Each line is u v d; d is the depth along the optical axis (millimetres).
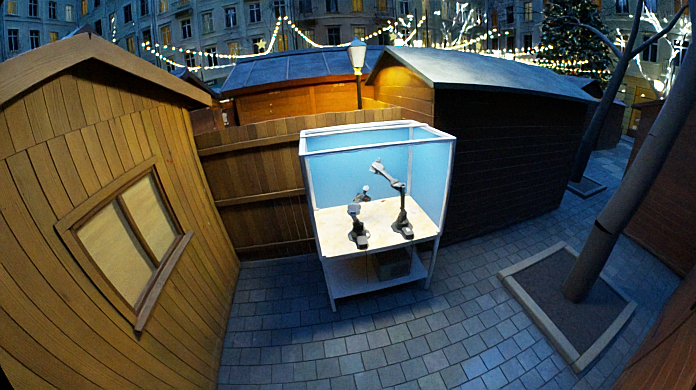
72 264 542
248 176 2355
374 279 2300
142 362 756
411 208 2345
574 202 3476
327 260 1808
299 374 1551
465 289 2262
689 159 1072
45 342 263
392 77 2875
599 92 5156
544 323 1546
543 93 1987
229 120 3612
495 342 1611
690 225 1067
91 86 706
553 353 1308
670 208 1437
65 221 542
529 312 1759
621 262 1888
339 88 3922
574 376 1024
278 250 2873
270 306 2244
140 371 708
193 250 1753
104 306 663
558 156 2741
